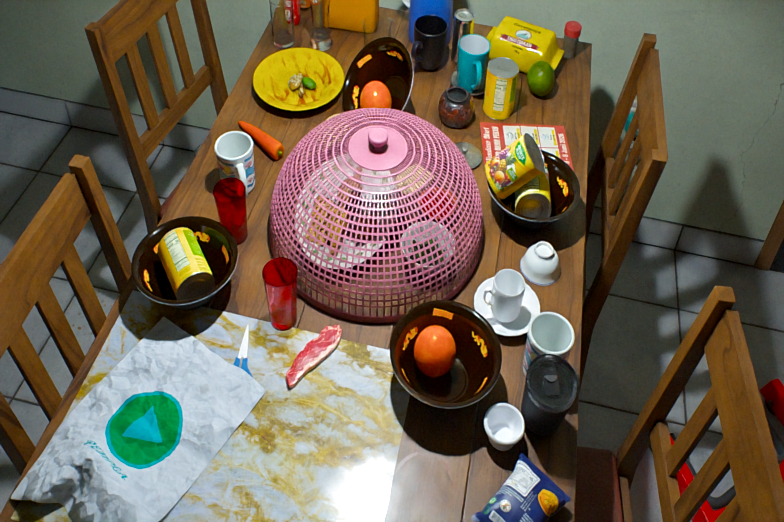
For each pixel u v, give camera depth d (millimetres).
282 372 1325
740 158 2370
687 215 2544
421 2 1906
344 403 1290
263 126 1754
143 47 2632
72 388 1289
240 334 1373
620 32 2209
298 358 1332
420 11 1921
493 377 1252
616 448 2142
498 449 1243
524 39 1892
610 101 2352
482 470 1223
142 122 2845
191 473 1196
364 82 1796
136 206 2678
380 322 1402
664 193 2512
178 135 2844
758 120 2279
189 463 1206
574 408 1304
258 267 1479
